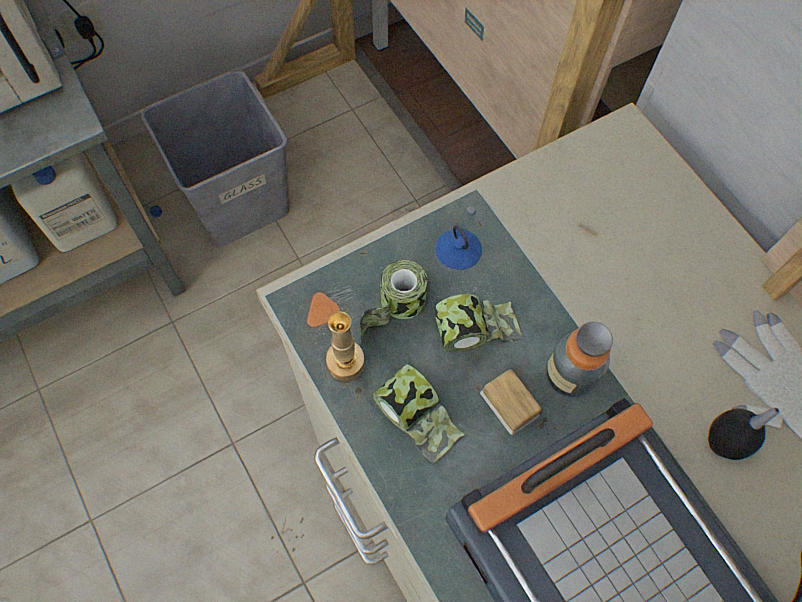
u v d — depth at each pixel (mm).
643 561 708
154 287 1746
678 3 1032
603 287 924
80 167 1391
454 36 1460
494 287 920
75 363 1663
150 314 1716
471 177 1887
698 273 935
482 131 1948
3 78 1123
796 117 853
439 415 828
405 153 1915
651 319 907
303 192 1861
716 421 806
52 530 1509
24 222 1586
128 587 1465
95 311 1717
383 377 869
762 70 865
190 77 1882
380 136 1937
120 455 1577
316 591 1469
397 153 1915
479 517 694
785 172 909
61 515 1522
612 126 1030
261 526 1520
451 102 1987
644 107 1097
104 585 1466
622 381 873
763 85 875
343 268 928
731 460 834
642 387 870
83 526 1514
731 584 708
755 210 989
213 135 1759
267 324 1710
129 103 1843
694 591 696
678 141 1065
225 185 1567
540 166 1000
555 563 706
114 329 1699
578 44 1035
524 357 882
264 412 1623
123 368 1660
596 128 1028
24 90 1158
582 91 1120
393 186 1872
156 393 1637
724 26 885
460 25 1416
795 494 818
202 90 1632
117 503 1535
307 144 1923
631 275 932
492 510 696
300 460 1579
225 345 1687
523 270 931
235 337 1696
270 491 1551
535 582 708
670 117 1055
